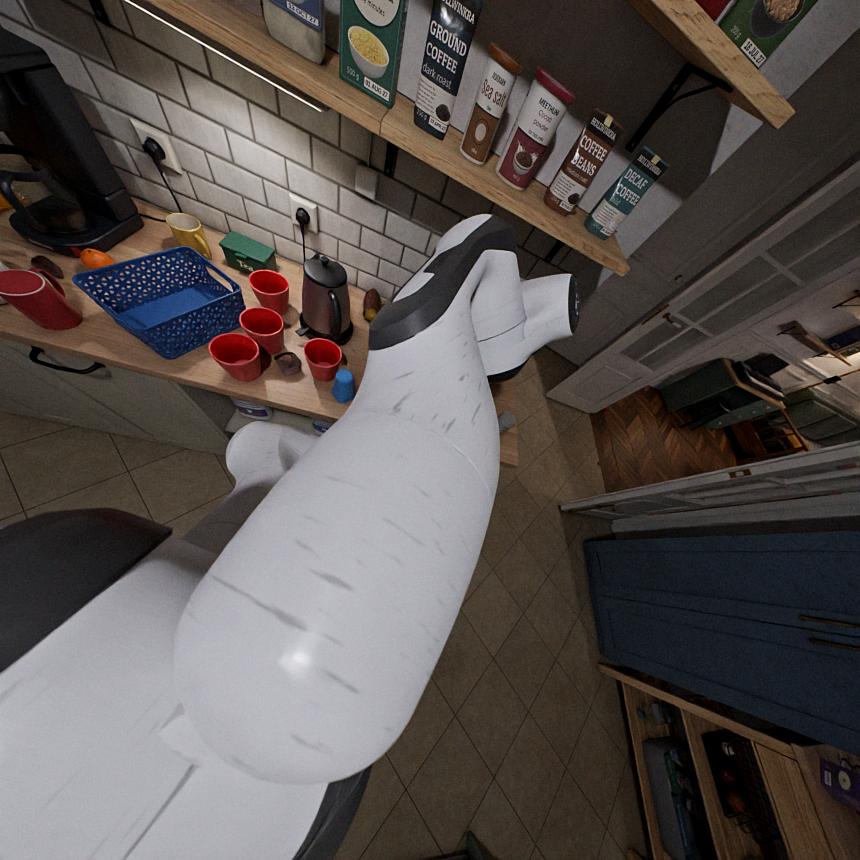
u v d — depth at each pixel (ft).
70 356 2.173
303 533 0.253
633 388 7.639
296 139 2.195
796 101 4.503
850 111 4.410
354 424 0.372
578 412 8.861
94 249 2.281
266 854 0.305
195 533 0.708
